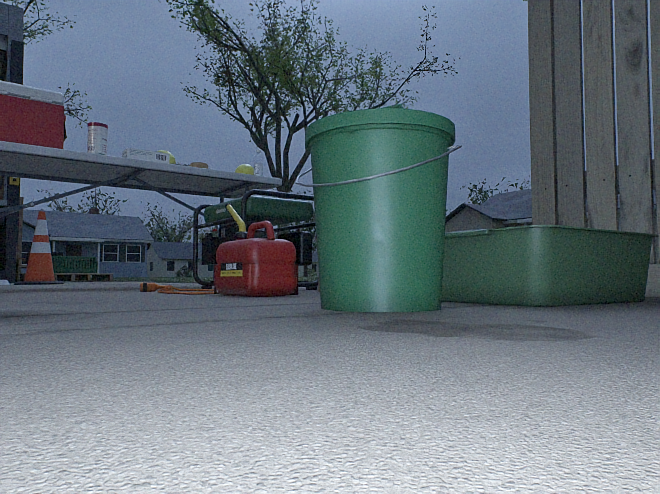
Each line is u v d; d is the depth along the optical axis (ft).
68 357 1.340
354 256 3.007
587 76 5.616
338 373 1.096
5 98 8.644
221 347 1.506
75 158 8.817
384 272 2.962
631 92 5.244
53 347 1.535
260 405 0.827
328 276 3.152
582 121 5.666
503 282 3.653
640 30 5.203
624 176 5.263
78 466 0.570
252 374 1.088
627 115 5.265
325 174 3.144
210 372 1.114
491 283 3.741
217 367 1.174
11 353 1.423
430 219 3.061
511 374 1.086
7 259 19.141
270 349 1.459
